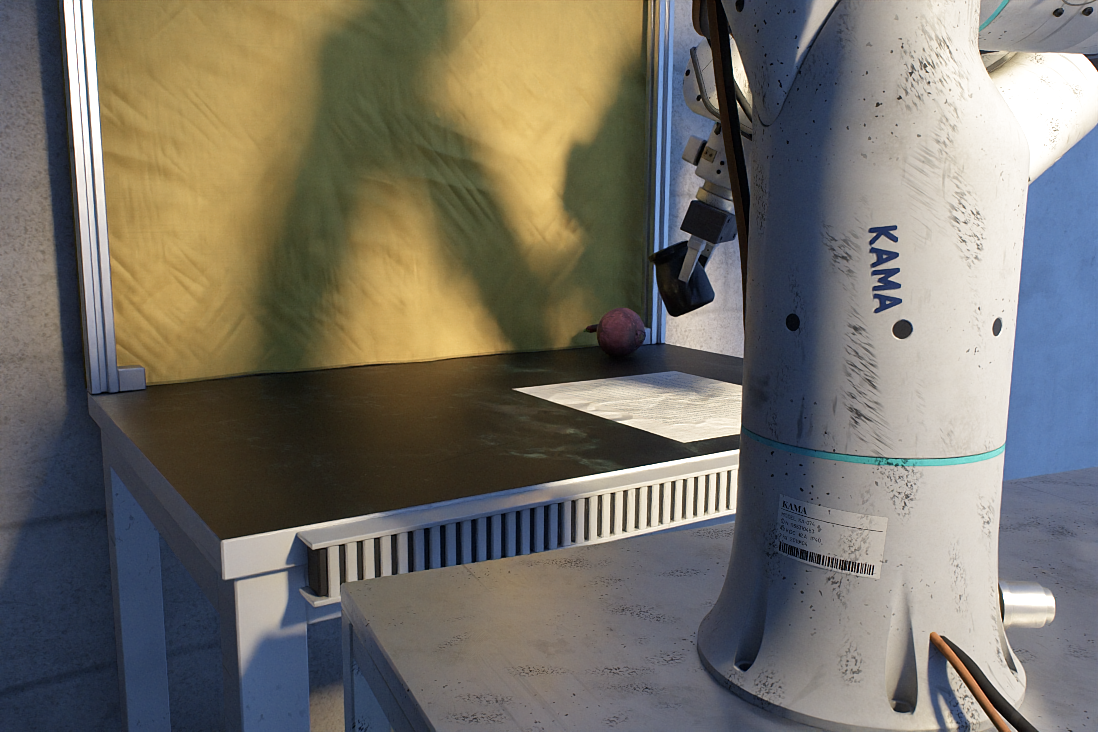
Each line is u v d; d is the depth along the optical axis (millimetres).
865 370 413
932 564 424
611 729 425
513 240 1415
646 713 438
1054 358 2233
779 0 404
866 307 409
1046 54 819
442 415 1002
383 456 835
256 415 995
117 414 995
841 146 405
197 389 1134
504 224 1404
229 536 630
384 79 1272
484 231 1389
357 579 649
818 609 435
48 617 1179
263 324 1239
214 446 866
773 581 451
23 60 1081
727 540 668
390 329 1327
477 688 460
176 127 1137
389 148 1288
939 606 427
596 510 752
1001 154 402
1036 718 437
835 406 421
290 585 664
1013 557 640
